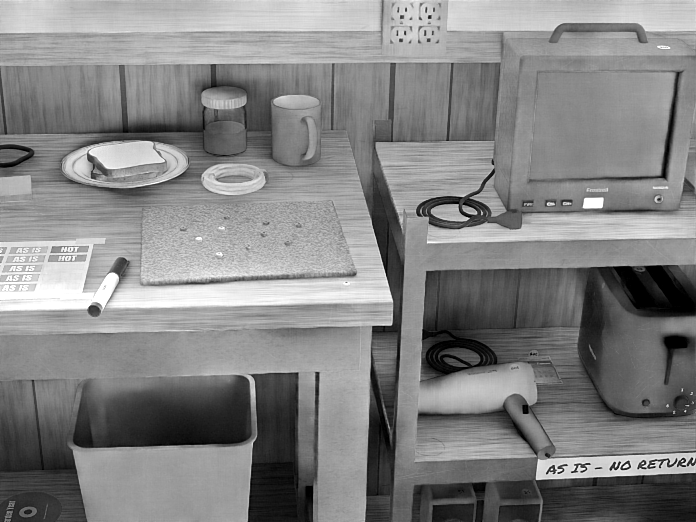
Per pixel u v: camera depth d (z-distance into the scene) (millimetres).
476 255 1707
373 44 1990
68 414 2255
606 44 1734
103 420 1999
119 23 1941
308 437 2190
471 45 2007
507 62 1746
